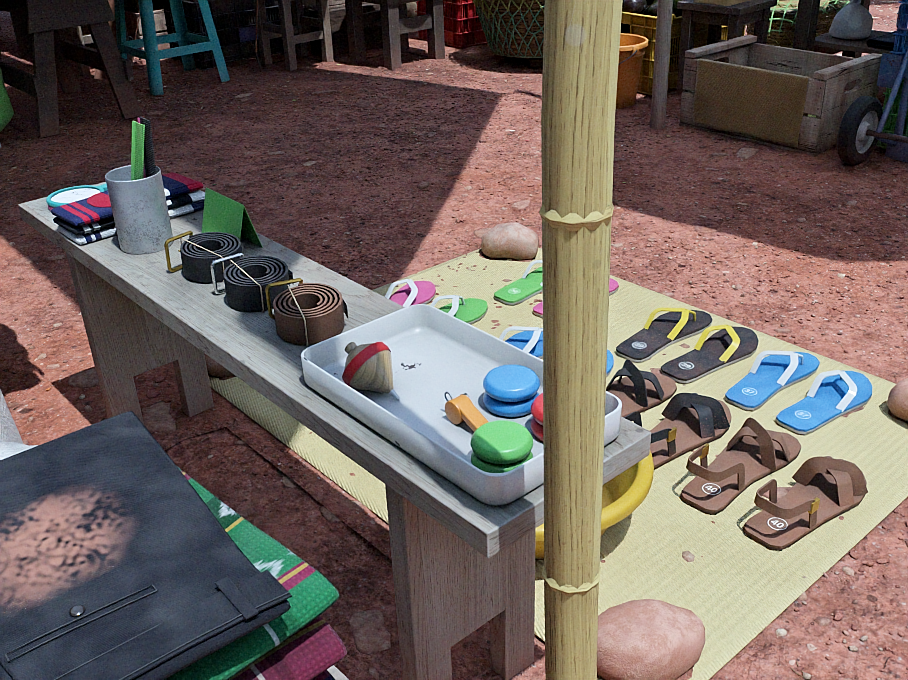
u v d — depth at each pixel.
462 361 0.990
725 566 1.276
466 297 2.041
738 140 2.983
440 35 4.152
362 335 1.004
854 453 1.493
